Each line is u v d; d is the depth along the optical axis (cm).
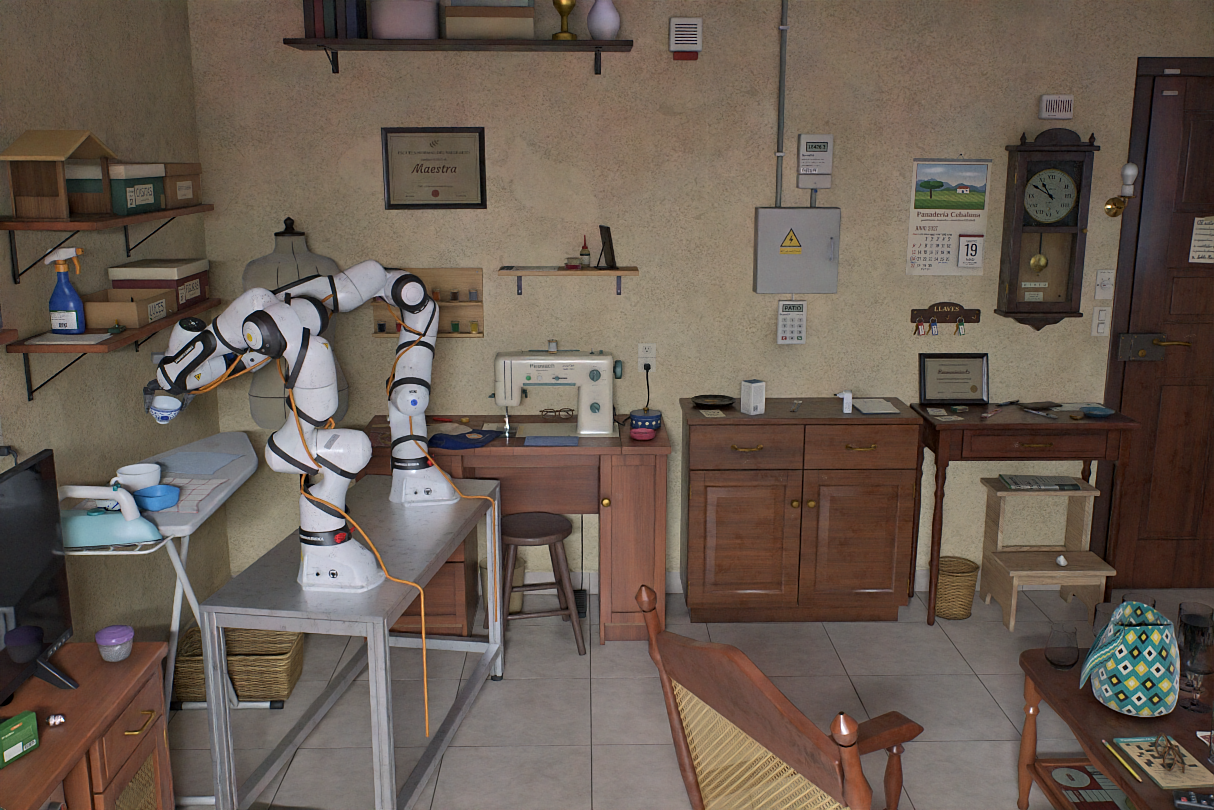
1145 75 422.3
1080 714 272.4
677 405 445.6
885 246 434.1
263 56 412.9
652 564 407.0
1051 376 447.0
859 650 410.7
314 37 391.6
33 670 235.7
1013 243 423.9
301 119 418.1
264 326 264.1
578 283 434.1
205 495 305.1
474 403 443.2
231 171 421.5
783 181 427.7
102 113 336.1
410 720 359.7
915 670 395.1
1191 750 256.2
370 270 329.4
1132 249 436.1
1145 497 458.8
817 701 372.7
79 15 321.0
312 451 277.1
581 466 402.8
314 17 391.3
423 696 375.4
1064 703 277.7
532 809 311.5
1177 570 465.3
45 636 240.9
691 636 422.0
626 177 425.8
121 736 238.3
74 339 283.8
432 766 310.2
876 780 326.3
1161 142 427.2
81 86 322.1
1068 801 286.3
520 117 420.0
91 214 289.2
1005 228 430.6
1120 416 423.9
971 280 437.8
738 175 426.8
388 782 274.8
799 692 378.8
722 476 415.9
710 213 429.6
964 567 446.7
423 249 429.7
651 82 418.5
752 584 425.9
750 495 418.1
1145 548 462.8
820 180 422.3
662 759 337.2
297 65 413.9
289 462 276.5
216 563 438.4
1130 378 446.9
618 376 413.5
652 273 434.0
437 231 428.3
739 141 424.0
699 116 421.7
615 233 430.3
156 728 258.8
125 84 353.0
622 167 425.0
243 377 438.6
